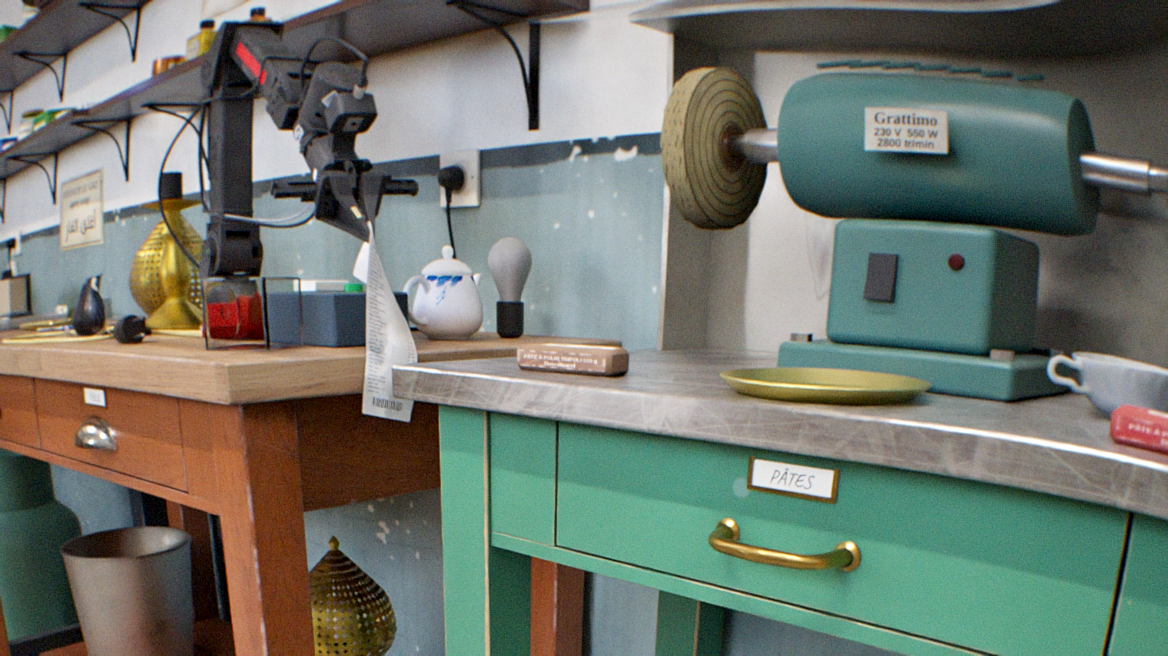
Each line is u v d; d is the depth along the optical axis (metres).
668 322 1.102
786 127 0.760
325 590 1.344
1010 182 0.654
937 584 0.617
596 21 1.179
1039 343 0.904
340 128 0.994
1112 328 0.846
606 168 1.239
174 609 1.858
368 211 1.019
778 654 1.258
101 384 1.078
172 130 1.928
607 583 1.430
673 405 0.677
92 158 2.216
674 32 0.970
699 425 0.667
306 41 1.316
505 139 1.339
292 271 1.758
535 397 0.764
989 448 0.538
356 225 1.028
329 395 0.978
